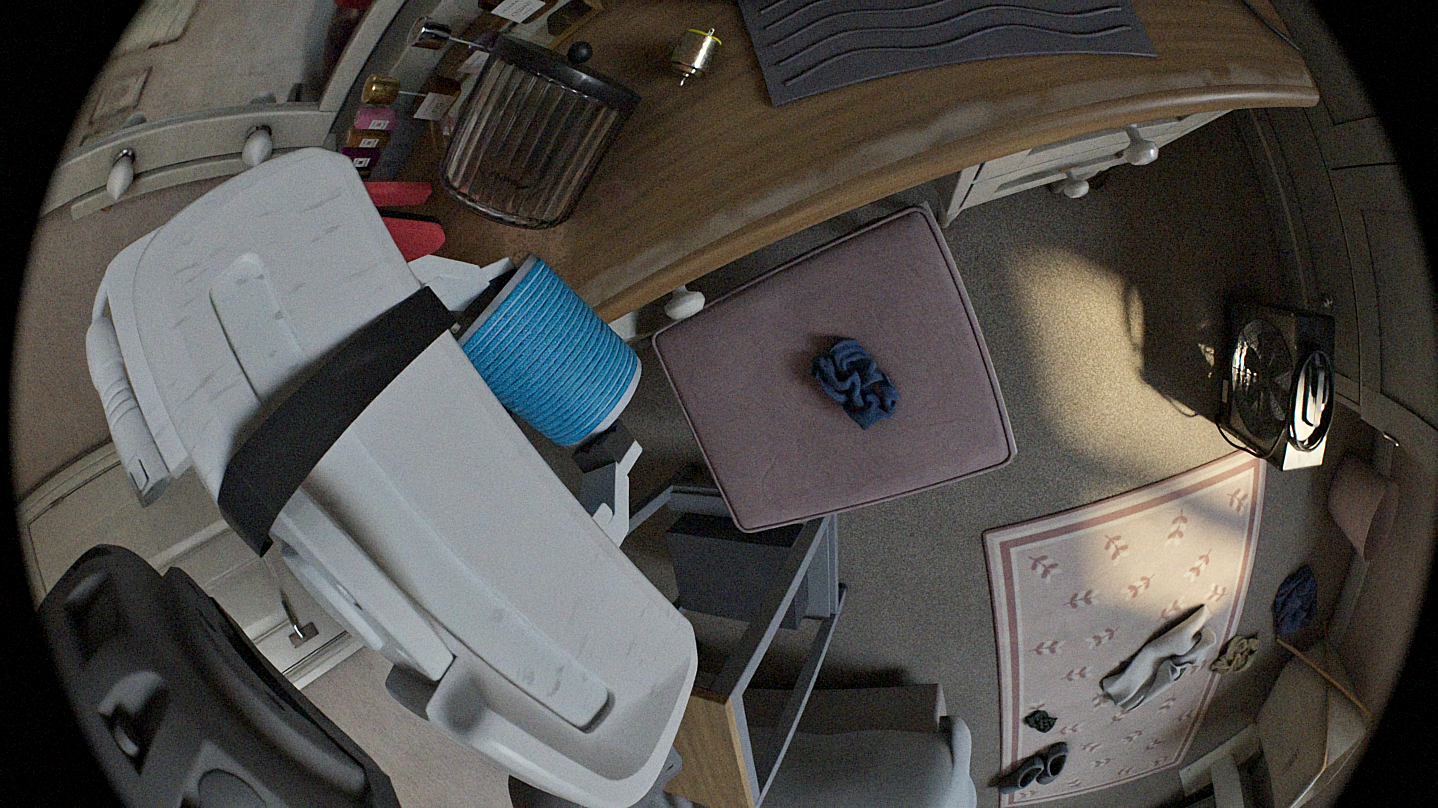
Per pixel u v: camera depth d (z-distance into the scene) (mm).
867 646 1203
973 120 173
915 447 525
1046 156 285
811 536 815
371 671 957
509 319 126
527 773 68
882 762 783
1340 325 235
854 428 555
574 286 304
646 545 1434
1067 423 814
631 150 255
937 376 488
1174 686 767
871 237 482
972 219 785
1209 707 693
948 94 173
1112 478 790
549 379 139
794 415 591
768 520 657
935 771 707
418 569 78
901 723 969
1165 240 591
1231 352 542
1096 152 293
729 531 1004
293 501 52
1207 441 644
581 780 77
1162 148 519
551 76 168
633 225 271
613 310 301
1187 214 540
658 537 1399
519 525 102
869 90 189
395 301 87
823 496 606
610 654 111
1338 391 272
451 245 351
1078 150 277
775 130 217
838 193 217
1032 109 157
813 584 1033
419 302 92
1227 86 81
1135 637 822
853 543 1123
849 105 197
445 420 93
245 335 53
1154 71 109
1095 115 142
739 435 631
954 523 993
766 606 639
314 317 67
